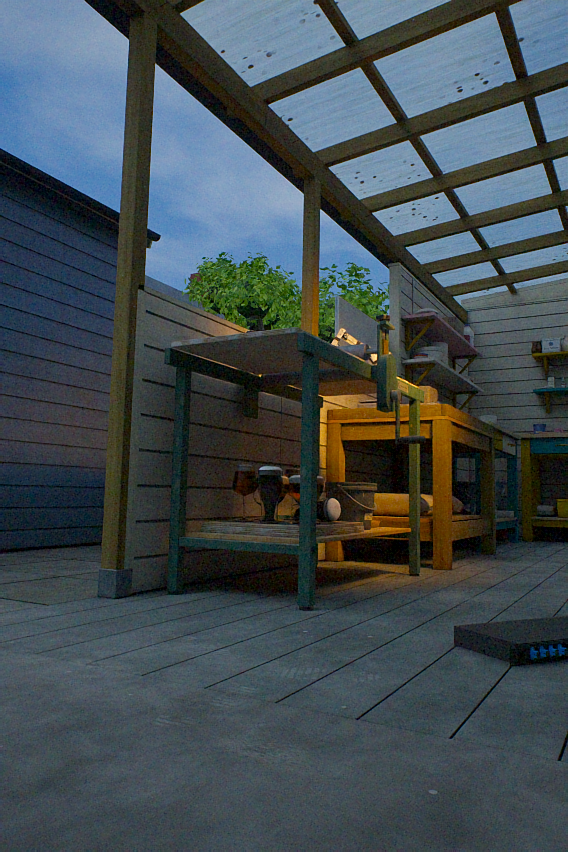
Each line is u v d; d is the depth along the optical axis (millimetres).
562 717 1033
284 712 1027
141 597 2101
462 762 848
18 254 3588
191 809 707
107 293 4174
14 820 675
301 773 804
